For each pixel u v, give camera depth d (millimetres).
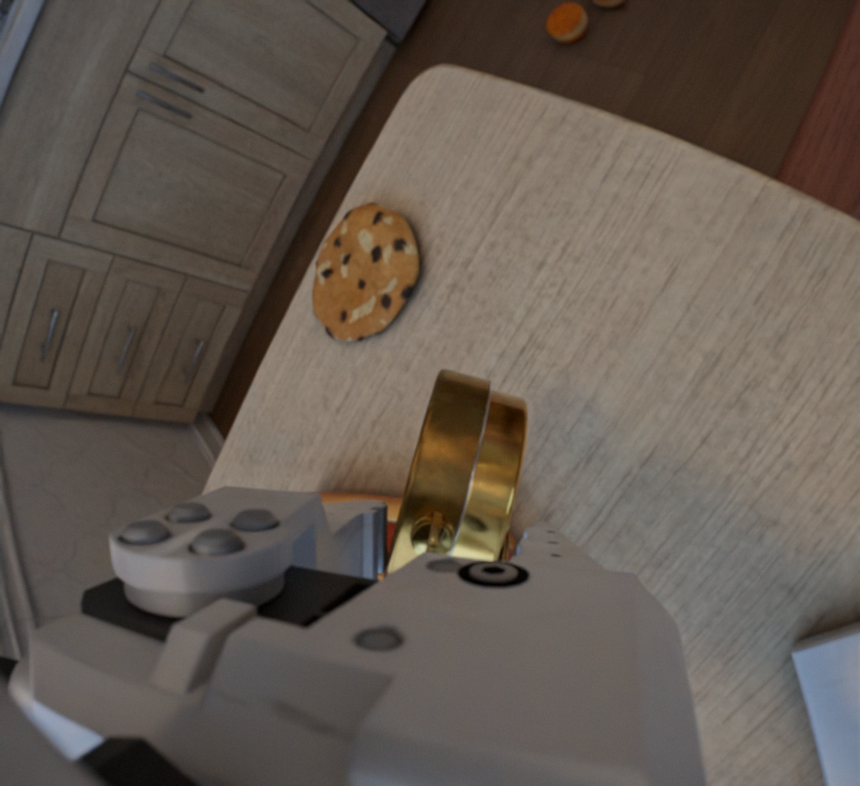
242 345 1732
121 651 51
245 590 60
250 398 407
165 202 1260
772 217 202
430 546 99
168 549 58
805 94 794
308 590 68
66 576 983
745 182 209
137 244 1267
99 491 1242
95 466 1307
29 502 1078
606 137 252
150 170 1191
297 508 79
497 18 1241
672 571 214
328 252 349
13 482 1094
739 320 208
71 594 955
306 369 370
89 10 899
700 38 920
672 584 214
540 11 1162
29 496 1092
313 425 359
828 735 156
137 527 61
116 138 1093
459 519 117
